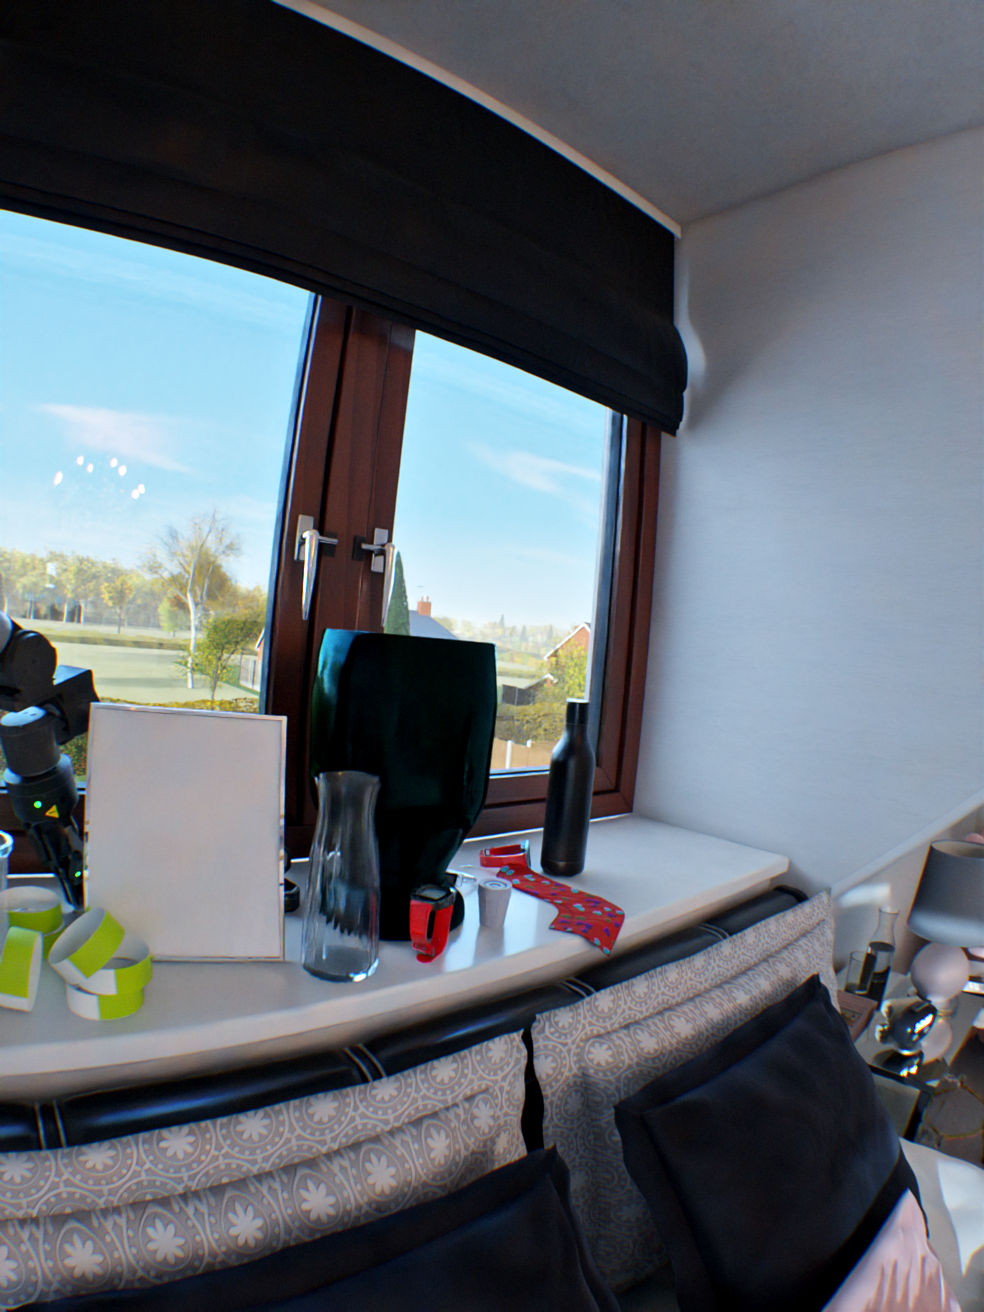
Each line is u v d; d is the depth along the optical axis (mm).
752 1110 551
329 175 821
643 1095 553
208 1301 274
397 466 1039
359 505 988
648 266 1331
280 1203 371
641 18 809
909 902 1856
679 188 1264
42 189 596
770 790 1174
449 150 993
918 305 980
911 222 976
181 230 719
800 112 955
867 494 1065
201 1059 511
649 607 1426
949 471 946
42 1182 299
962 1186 669
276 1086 485
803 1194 481
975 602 907
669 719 1373
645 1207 576
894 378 1023
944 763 926
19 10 536
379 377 997
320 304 938
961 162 883
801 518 1167
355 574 989
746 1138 521
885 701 1018
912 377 996
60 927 573
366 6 817
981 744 881
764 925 875
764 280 1237
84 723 633
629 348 1223
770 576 1213
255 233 772
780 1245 440
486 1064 542
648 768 1404
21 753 559
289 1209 370
